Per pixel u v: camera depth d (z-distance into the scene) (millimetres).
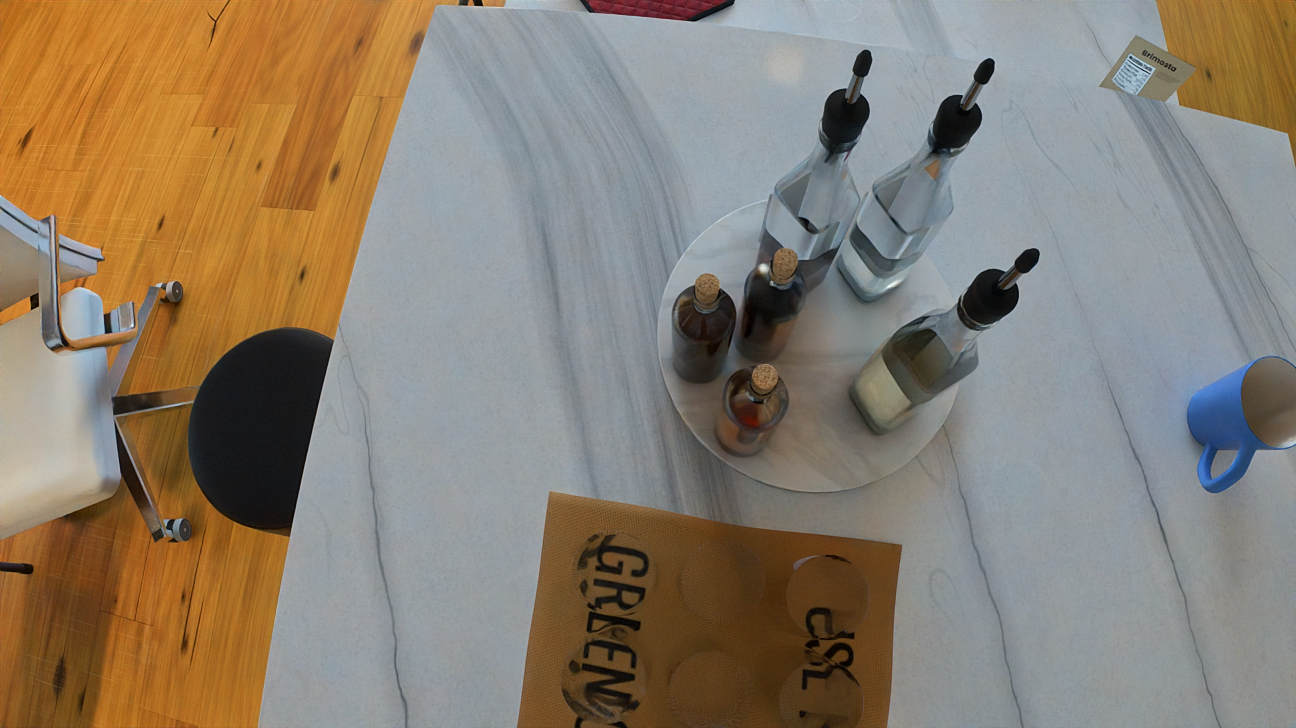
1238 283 773
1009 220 790
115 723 1585
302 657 656
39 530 1720
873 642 664
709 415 713
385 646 661
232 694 1620
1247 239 790
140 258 1950
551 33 857
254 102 2100
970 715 645
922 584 680
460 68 843
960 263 774
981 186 802
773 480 696
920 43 1124
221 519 1742
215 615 1673
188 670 1632
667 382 722
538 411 726
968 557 687
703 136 816
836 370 726
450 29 861
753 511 700
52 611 1659
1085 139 824
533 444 717
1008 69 851
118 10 2235
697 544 690
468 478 707
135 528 1730
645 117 822
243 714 1607
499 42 854
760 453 703
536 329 750
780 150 811
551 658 659
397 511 697
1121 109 838
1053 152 817
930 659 660
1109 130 829
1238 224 796
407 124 821
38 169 2047
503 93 832
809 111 827
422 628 666
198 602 1681
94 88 2135
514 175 801
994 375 739
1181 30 2221
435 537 691
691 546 689
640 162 806
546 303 758
